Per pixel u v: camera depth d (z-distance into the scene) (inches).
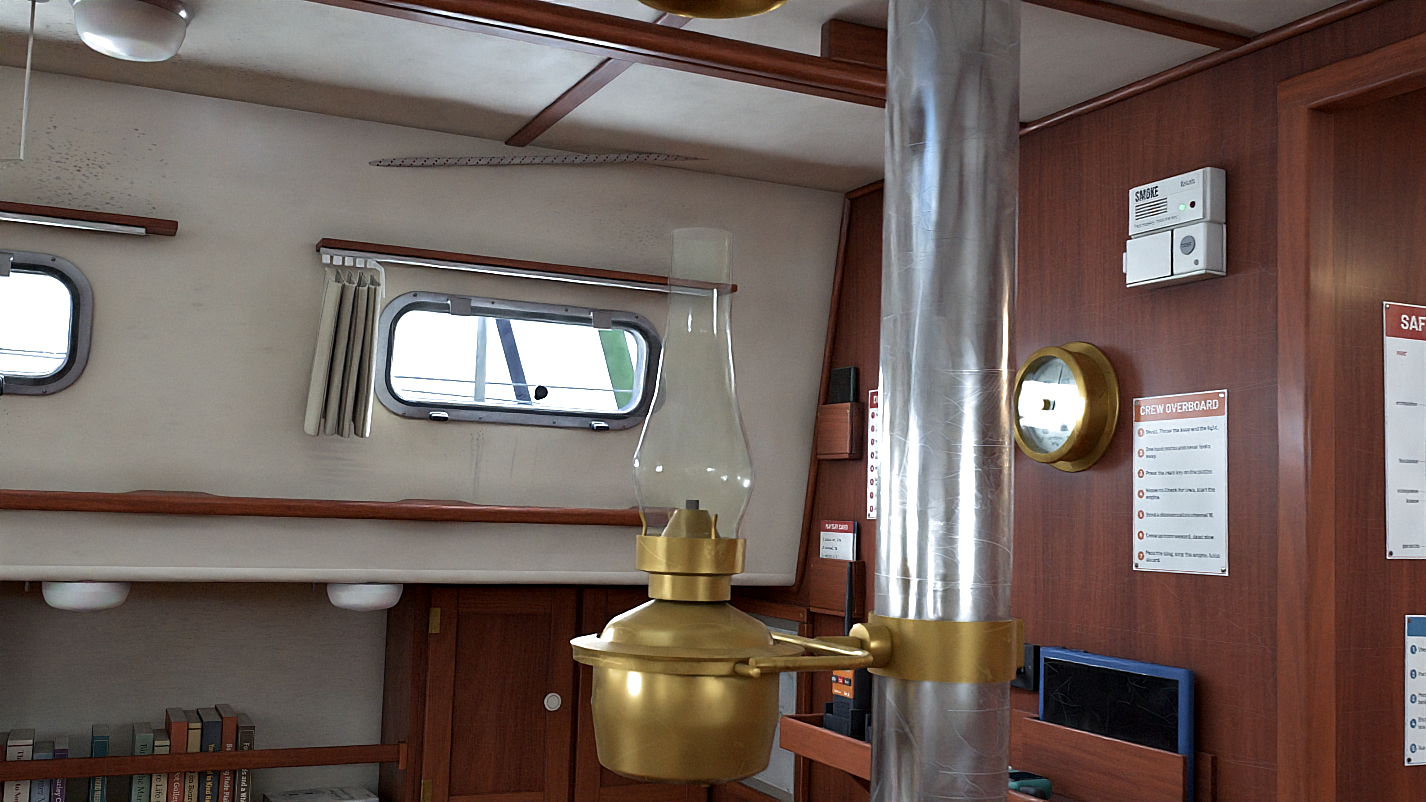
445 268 79.83
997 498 28.41
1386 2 53.38
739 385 89.10
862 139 77.16
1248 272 58.87
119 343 73.00
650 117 74.21
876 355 86.14
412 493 80.93
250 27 62.02
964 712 27.77
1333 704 54.71
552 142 80.03
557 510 82.89
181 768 87.99
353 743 101.71
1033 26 58.59
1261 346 57.96
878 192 87.18
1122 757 61.67
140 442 74.15
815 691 90.43
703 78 67.18
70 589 74.06
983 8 28.97
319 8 59.31
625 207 84.00
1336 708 58.19
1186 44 60.16
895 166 29.49
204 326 74.68
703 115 73.50
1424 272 62.26
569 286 83.21
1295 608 54.92
